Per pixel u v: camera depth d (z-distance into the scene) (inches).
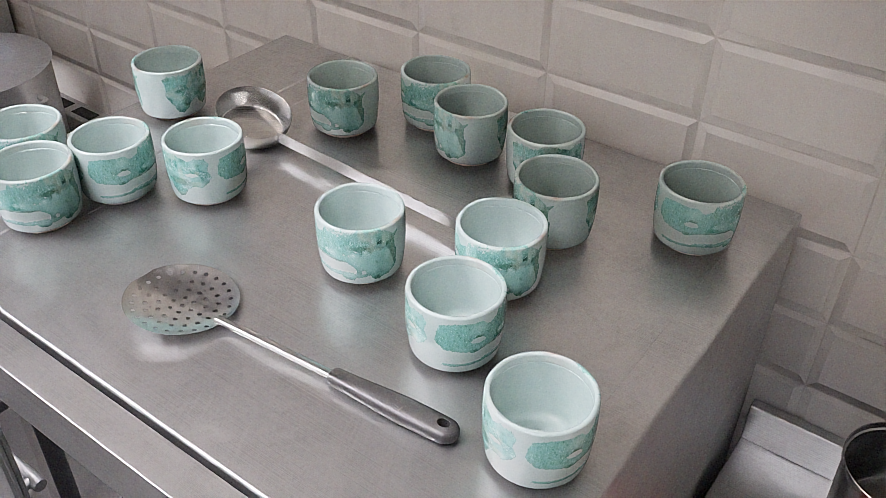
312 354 30.01
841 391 41.19
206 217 36.47
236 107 42.06
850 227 37.02
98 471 28.35
